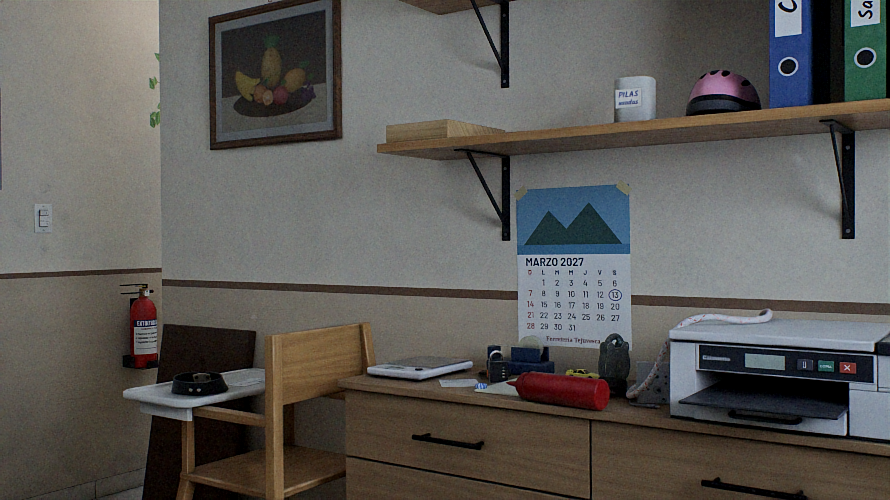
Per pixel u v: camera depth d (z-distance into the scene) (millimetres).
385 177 2222
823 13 1537
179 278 2704
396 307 2208
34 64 3442
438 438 1682
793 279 1651
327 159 2337
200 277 2646
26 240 3415
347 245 2300
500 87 2020
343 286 2310
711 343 1407
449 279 2111
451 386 1762
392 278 2214
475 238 2066
